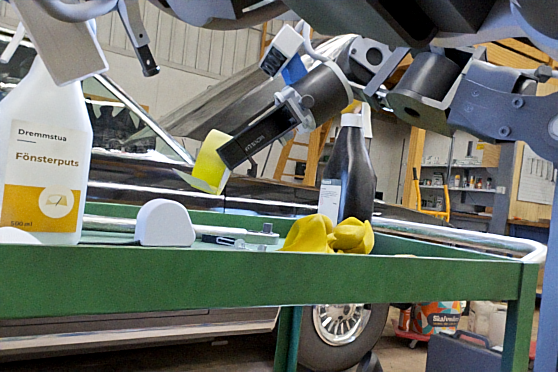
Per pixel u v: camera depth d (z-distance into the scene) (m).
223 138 0.514
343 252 0.641
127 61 6.828
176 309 0.349
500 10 0.136
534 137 0.427
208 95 3.280
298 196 2.304
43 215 0.504
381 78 0.526
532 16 0.111
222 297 0.368
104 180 1.811
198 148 7.399
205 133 2.478
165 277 0.342
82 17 0.219
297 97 0.473
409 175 5.186
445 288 0.509
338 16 0.159
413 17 0.155
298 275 0.405
